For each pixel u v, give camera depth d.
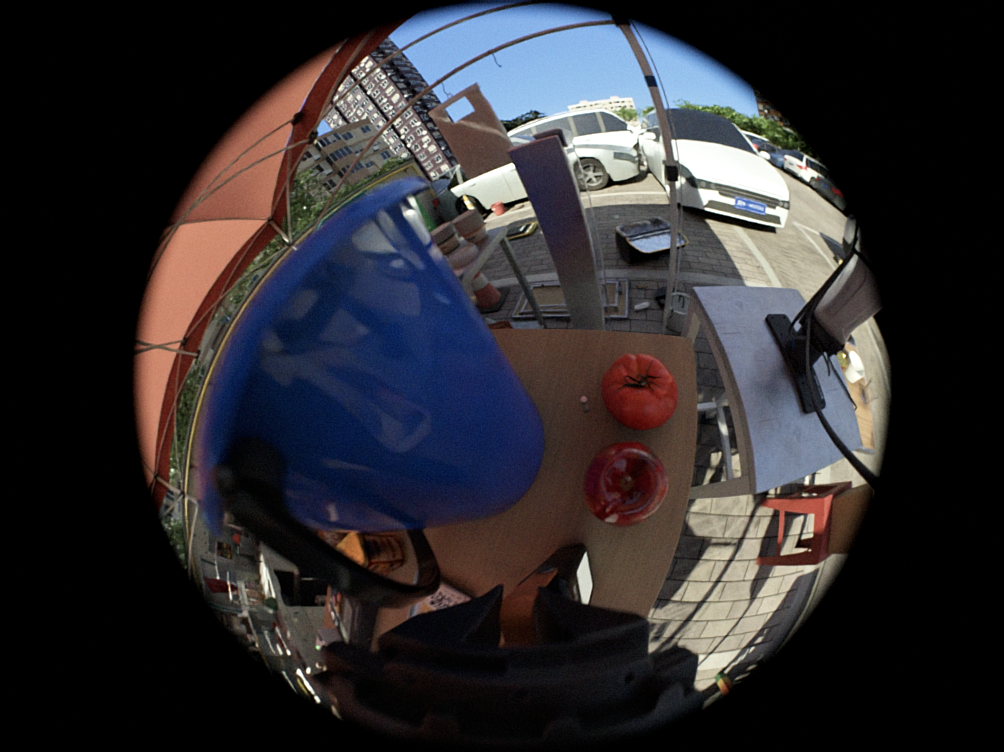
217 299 0.634
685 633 0.322
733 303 0.264
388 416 0.070
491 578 0.193
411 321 0.074
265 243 0.943
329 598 0.224
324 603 0.562
